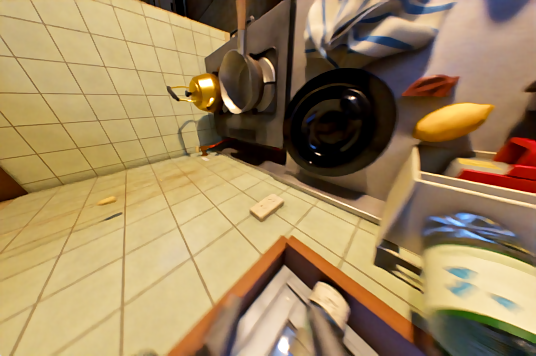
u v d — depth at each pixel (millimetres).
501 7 171
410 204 179
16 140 445
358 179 360
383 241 256
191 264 235
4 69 399
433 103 232
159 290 203
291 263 251
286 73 409
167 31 610
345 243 256
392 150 291
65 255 262
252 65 385
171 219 336
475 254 107
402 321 147
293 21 369
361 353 171
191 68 715
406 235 194
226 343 60
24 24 399
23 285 218
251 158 676
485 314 79
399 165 291
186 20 643
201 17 1779
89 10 463
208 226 310
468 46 194
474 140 216
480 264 100
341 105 297
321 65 334
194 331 162
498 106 193
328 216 320
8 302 198
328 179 423
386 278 203
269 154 719
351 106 287
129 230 310
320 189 391
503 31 175
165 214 353
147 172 610
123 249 267
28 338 165
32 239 300
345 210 335
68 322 176
